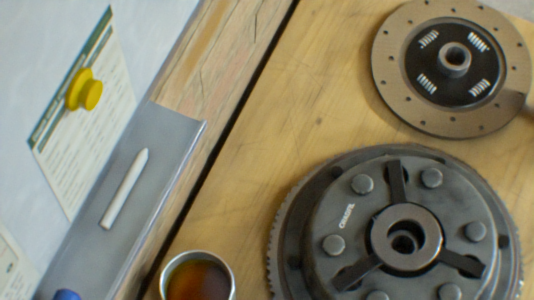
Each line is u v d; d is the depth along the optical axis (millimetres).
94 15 644
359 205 1039
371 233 1017
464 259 1012
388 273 1053
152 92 823
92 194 783
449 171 1054
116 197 782
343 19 1214
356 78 1183
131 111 788
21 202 652
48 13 578
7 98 572
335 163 1105
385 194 1044
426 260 1005
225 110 1141
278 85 1180
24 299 724
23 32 557
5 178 613
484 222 1032
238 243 1106
